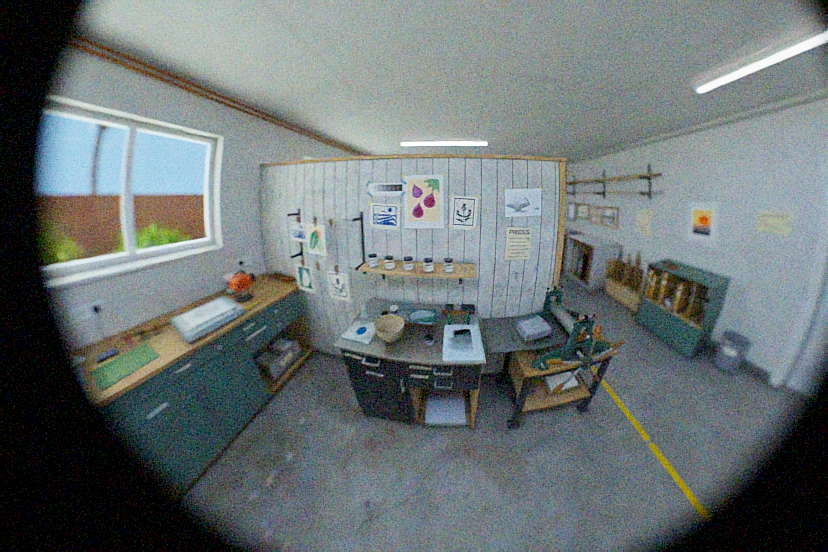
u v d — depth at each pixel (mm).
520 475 394
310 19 558
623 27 520
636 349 1110
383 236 1322
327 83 1145
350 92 1334
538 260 1288
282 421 523
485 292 1297
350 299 1331
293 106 1384
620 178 2391
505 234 1294
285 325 1032
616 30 555
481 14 654
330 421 668
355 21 644
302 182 1348
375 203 1324
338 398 882
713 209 962
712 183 982
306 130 2021
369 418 776
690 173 1262
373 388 761
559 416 742
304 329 1270
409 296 1315
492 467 469
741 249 614
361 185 1329
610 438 444
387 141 2933
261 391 585
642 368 870
